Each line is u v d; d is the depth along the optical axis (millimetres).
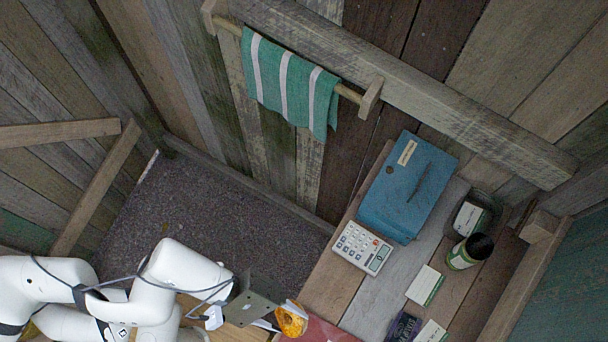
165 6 901
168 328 727
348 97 714
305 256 1822
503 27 546
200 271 491
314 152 1161
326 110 772
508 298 772
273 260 1822
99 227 1730
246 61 756
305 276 1819
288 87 763
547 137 676
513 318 720
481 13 558
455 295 865
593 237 637
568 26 502
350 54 689
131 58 1230
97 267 1822
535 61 566
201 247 1824
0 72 1015
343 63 717
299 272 1819
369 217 822
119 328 688
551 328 610
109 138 1498
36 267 498
